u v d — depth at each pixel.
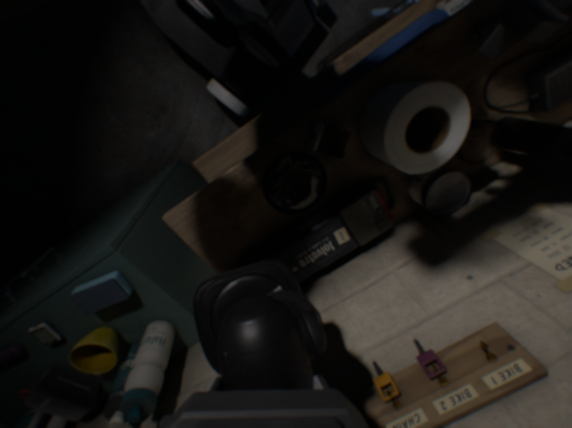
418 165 0.500
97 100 1.240
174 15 1.011
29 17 1.085
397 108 0.451
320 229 0.588
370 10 1.232
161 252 0.752
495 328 0.388
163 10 1.001
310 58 1.281
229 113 1.335
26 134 1.259
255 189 0.589
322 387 0.205
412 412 0.368
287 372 0.204
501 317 0.408
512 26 0.251
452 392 0.361
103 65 1.187
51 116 1.242
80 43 1.144
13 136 1.255
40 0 0.204
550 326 0.368
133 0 1.108
